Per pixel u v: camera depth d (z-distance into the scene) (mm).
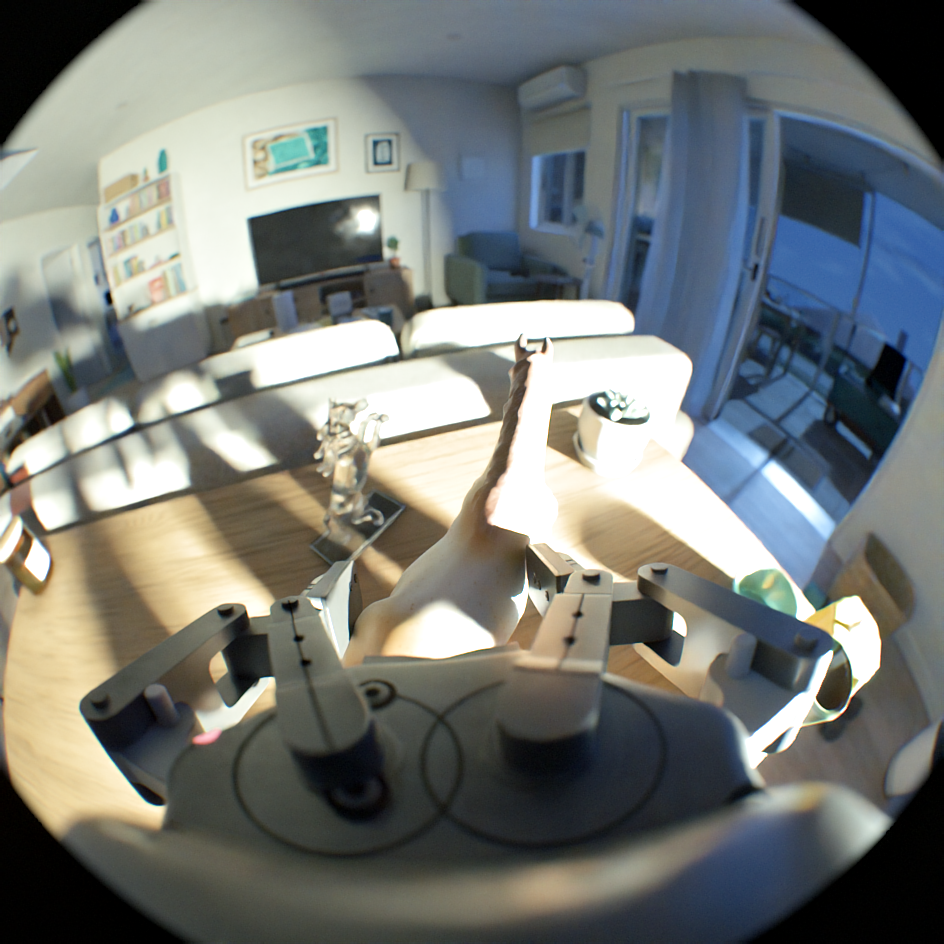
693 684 55
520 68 1655
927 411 457
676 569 79
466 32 1067
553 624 56
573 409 524
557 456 437
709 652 52
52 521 287
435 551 133
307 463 456
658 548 323
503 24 937
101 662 172
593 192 2098
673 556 313
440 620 103
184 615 245
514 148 2629
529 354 148
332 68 1395
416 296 3435
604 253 2278
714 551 313
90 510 326
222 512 353
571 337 700
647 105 1233
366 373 530
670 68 863
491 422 533
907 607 465
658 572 78
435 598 109
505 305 666
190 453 387
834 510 1246
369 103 1920
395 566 313
